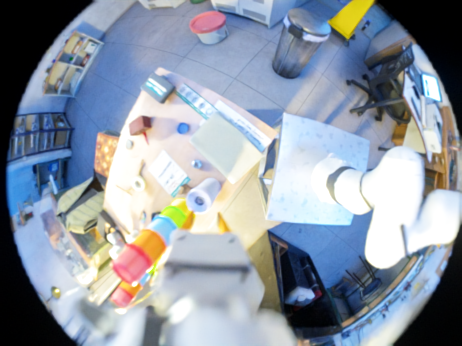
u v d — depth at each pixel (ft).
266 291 2.343
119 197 1.772
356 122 3.377
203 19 2.319
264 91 3.512
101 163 2.578
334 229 4.237
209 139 1.461
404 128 2.526
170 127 1.491
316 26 1.158
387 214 0.487
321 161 1.525
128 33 2.922
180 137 1.508
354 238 4.268
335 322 1.602
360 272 4.713
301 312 2.727
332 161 1.372
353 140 1.431
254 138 1.451
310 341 1.324
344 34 2.120
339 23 1.798
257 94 3.550
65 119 3.761
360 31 2.023
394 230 0.427
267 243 3.765
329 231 4.266
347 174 1.027
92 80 3.565
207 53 3.309
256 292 0.244
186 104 1.421
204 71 3.476
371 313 1.829
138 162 1.616
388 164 0.490
